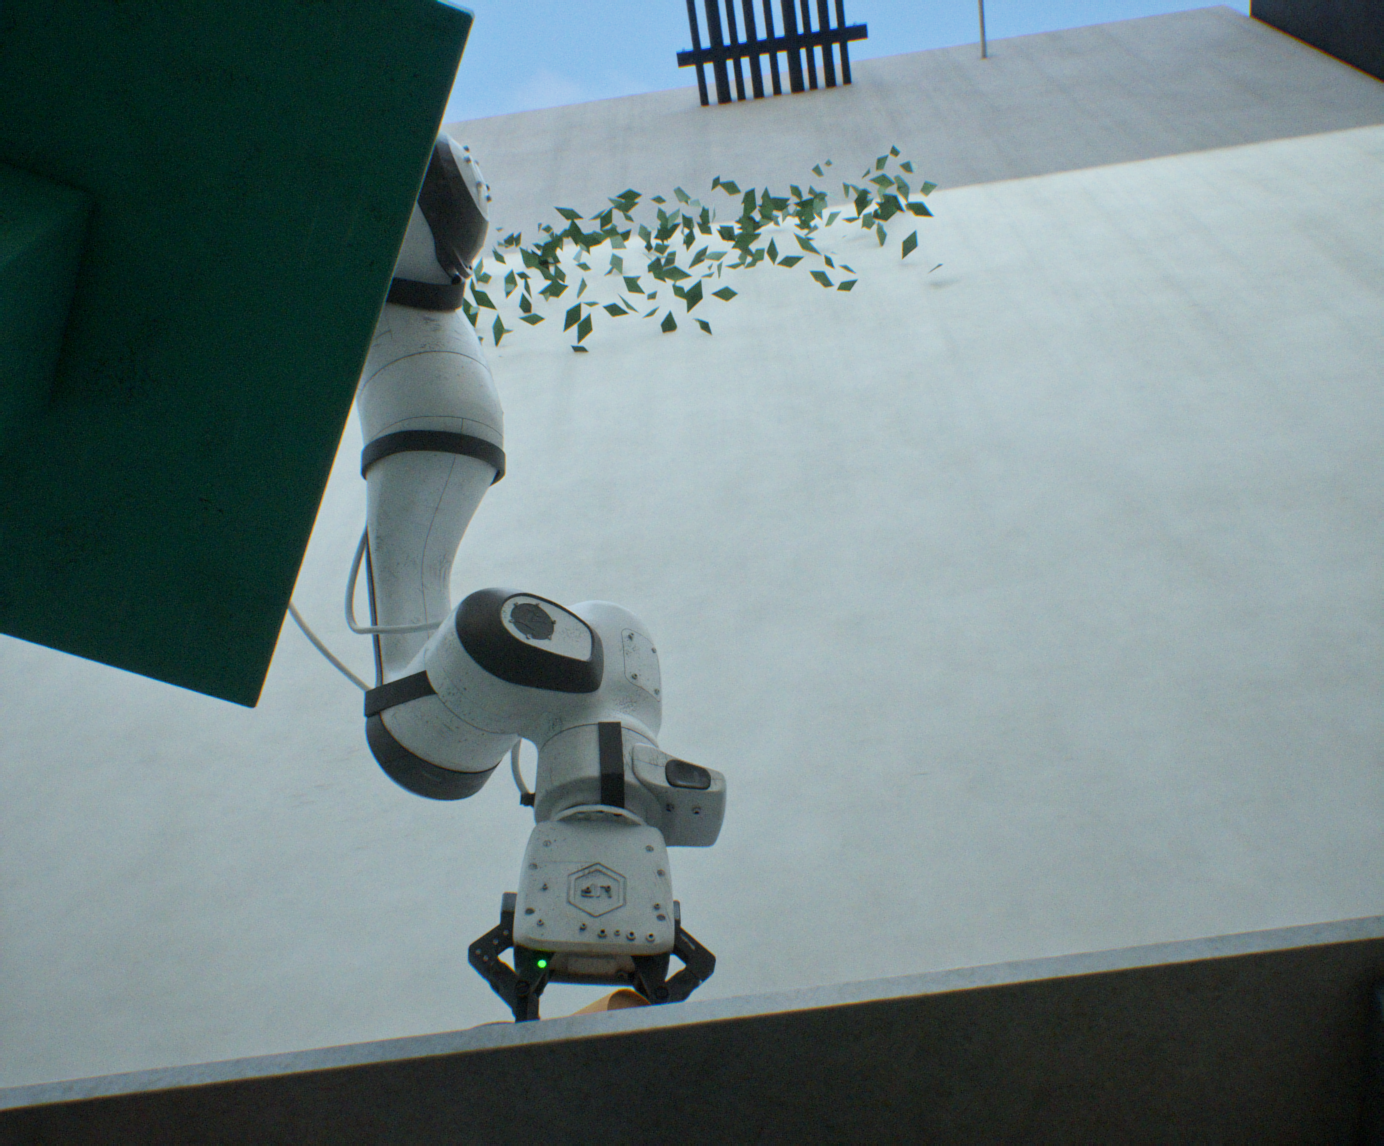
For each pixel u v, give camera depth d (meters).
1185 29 4.456
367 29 0.618
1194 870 1.424
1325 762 1.531
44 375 0.660
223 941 1.532
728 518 2.177
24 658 2.112
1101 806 1.521
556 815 1.069
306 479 0.705
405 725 1.135
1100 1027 0.892
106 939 1.561
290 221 0.652
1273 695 1.638
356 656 1.987
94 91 0.626
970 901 1.430
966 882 1.453
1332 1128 0.932
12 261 0.563
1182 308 2.615
